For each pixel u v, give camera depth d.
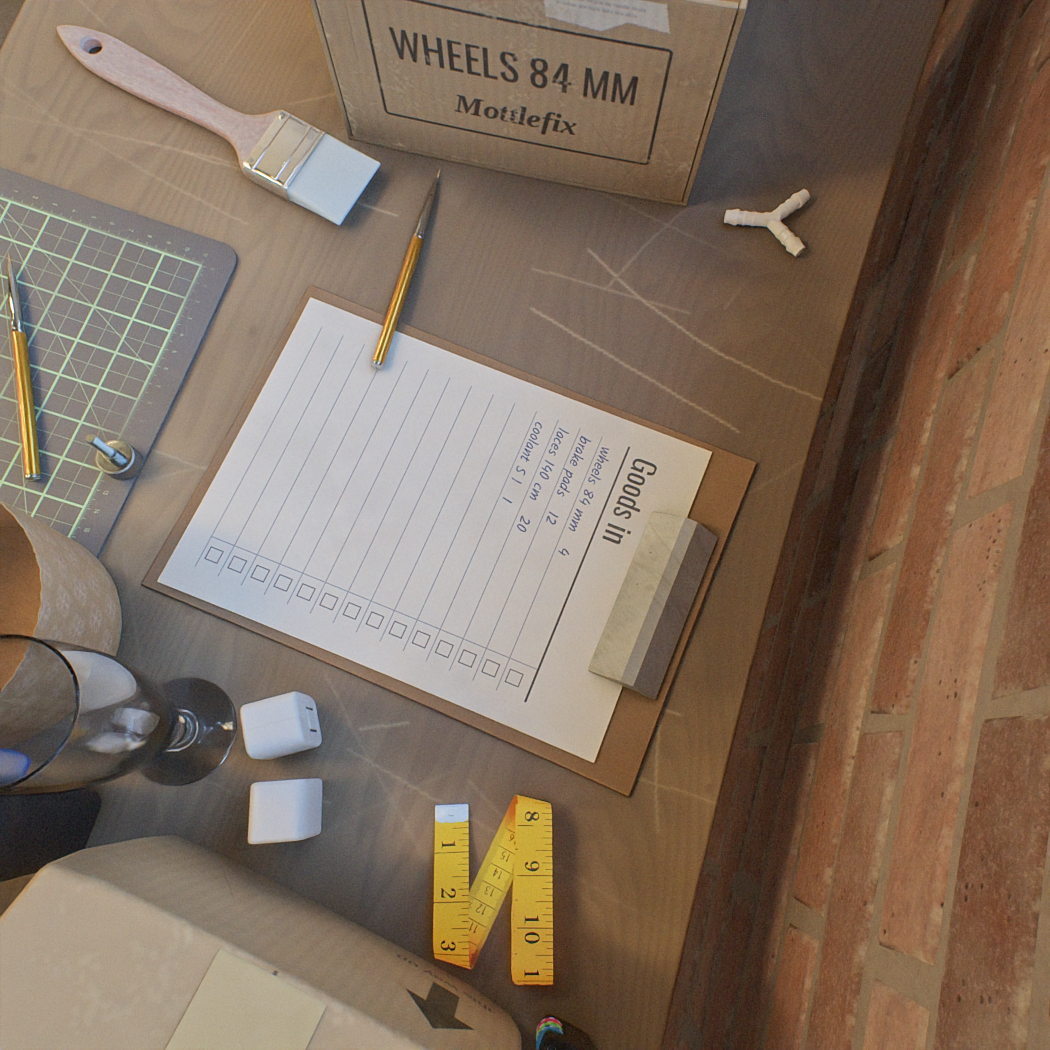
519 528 0.539
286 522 0.540
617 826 0.498
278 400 0.561
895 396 0.646
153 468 0.553
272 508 0.542
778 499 0.548
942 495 0.489
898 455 0.585
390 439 0.554
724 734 0.511
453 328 0.579
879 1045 0.381
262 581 0.530
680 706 0.515
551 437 0.555
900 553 0.531
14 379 0.565
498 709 0.510
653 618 0.512
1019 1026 0.299
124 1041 0.346
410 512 0.542
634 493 0.545
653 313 0.582
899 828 0.415
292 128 0.599
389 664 0.517
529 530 0.539
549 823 0.483
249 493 0.545
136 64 0.615
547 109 0.546
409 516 0.541
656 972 0.480
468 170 0.609
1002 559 0.404
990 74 0.705
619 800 0.502
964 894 0.346
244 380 0.569
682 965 0.737
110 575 0.536
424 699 0.513
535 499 0.544
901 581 0.506
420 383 0.564
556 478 0.548
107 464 0.537
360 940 0.445
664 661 0.515
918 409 0.578
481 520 0.540
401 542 0.537
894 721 0.462
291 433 0.555
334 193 0.591
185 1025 0.347
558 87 0.528
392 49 0.531
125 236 0.592
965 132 0.713
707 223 0.599
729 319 0.581
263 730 0.464
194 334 0.574
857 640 0.546
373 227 0.598
